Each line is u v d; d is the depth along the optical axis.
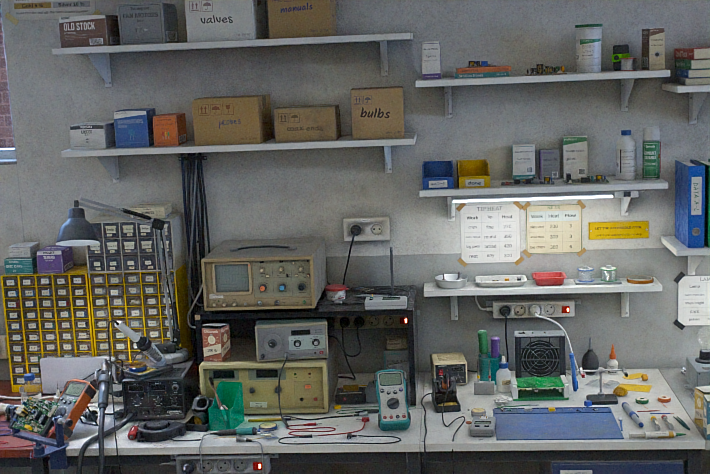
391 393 3.273
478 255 3.717
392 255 3.567
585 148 3.581
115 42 3.560
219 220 3.774
